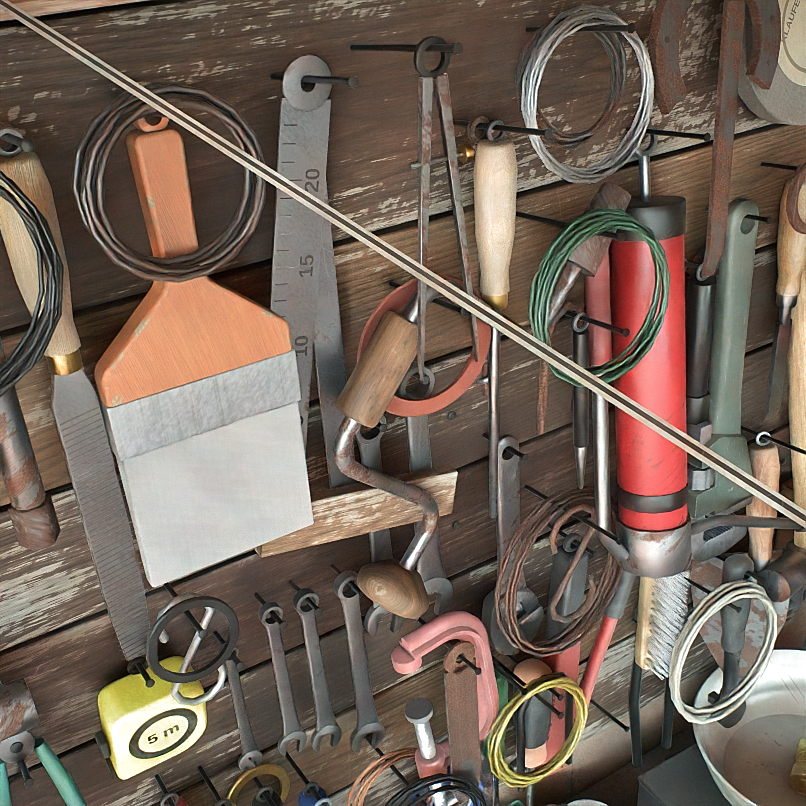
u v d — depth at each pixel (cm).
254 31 56.4
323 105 55.6
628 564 81.4
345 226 33.1
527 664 87.7
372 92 61.8
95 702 69.4
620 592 89.9
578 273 69.9
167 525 58.6
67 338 51.4
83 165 47.3
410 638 75.8
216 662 63.9
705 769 106.7
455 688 77.6
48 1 41.1
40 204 47.8
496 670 83.1
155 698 65.9
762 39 68.9
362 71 60.9
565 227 63.7
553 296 69.9
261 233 61.7
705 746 104.4
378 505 68.8
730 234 78.6
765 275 89.2
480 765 83.1
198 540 60.2
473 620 78.2
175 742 69.2
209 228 59.8
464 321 73.1
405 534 78.7
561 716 80.8
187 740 69.9
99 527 57.4
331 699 81.7
